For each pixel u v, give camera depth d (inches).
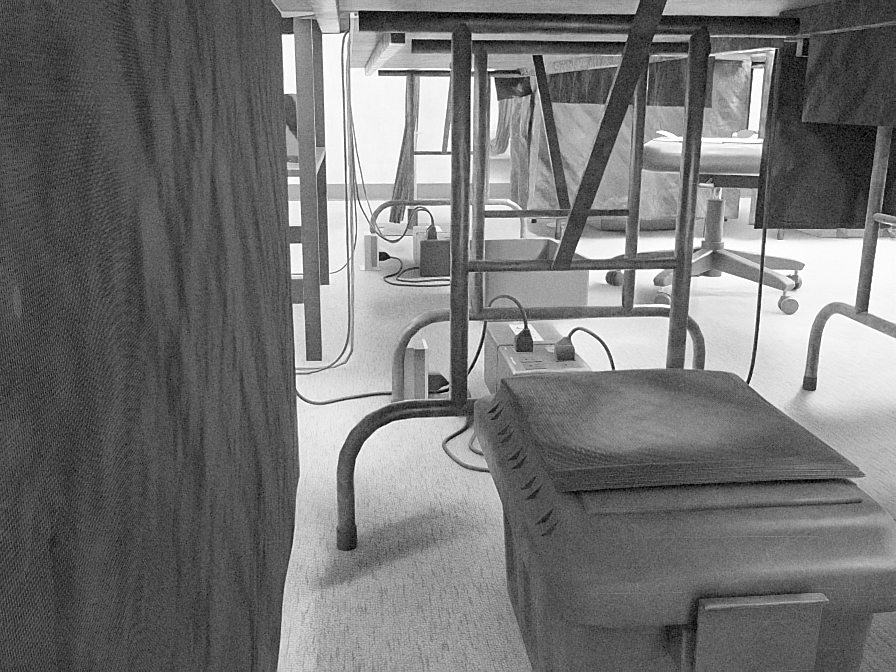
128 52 14.01
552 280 97.42
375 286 115.81
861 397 73.69
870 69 45.59
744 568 27.58
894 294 112.61
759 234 161.73
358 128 207.03
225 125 24.89
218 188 23.18
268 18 39.39
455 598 43.86
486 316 67.57
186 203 18.78
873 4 39.17
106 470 12.19
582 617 27.08
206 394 20.72
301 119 77.25
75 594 10.80
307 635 40.79
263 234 34.70
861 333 93.80
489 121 136.65
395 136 208.38
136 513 13.77
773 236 159.46
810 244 150.91
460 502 54.25
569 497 30.09
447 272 121.97
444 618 42.17
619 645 28.79
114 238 12.90
